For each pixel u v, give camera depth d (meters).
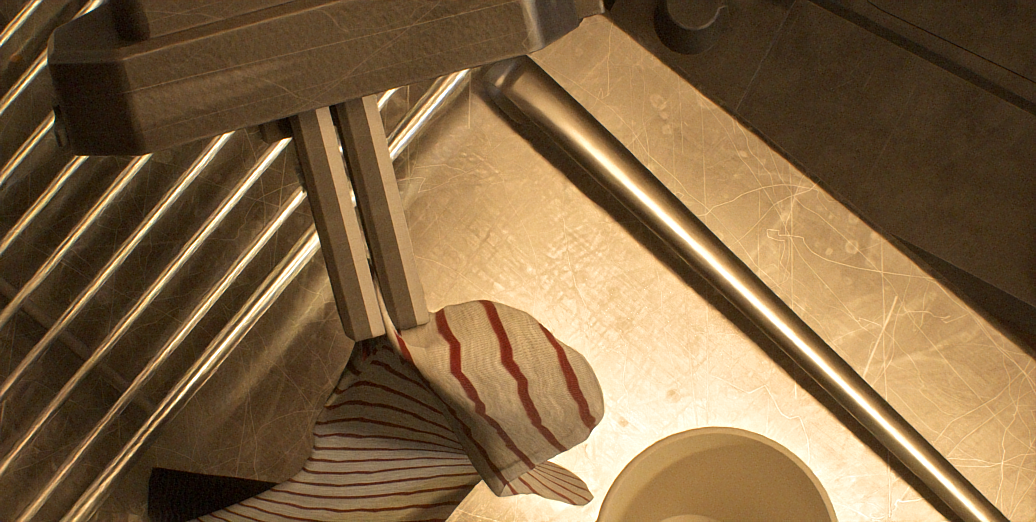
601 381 0.902
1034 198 1.626
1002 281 1.612
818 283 0.912
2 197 0.917
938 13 1.680
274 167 0.921
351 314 0.562
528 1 0.529
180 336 0.870
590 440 0.897
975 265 1.615
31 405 0.899
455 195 0.919
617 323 0.907
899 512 0.891
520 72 0.903
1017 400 0.902
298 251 0.877
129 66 0.518
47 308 0.907
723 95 1.619
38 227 0.915
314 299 0.909
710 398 0.901
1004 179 1.629
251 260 0.912
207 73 0.522
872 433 0.882
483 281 0.911
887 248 0.915
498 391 0.571
